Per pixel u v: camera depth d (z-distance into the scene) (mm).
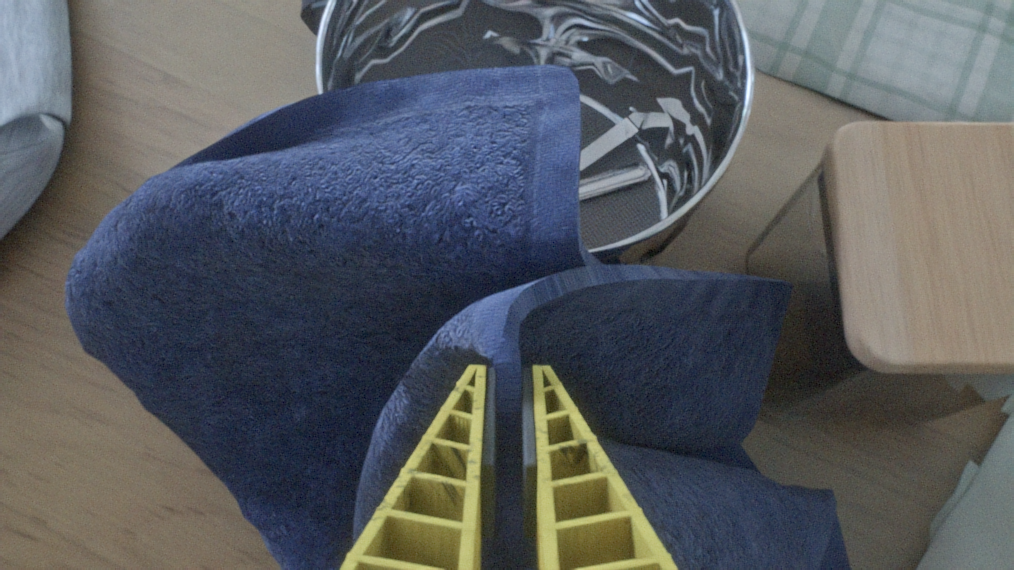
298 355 223
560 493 115
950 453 265
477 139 174
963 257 198
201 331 204
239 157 188
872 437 266
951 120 299
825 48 309
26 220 283
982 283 196
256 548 252
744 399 231
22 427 261
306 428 240
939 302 194
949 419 269
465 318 151
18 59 284
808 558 229
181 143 293
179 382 213
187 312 199
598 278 166
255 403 229
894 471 263
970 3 313
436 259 169
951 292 195
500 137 174
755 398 234
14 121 288
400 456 182
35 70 282
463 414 134
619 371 199
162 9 311
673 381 209
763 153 297
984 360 190
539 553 116
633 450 203
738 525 204
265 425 235
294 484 240
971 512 252
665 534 179
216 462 236
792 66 306
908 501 260
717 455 250
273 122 186
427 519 107
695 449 250
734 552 199
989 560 250
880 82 305
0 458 258
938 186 204
